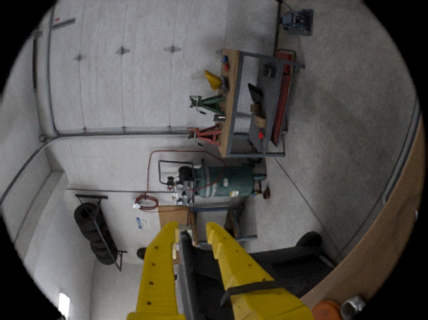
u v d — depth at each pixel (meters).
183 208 2.957
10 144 1.241
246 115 2.325
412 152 0.130
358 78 0.922
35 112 1.751
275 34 1.849
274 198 2.161
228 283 0.075
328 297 0.239
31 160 1.476
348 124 1.082
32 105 1.651
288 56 1.535
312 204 1.480
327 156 1.320
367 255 0.185
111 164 2.410
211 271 0.971
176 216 3.026
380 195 0.787
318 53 1.284
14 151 1.328
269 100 1.731
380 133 0.800
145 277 0.064
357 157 1.007
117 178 2.532
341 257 1.029
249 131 2.242
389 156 0.732
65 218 2.559
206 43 1.831
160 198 2.820
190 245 1.125
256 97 1.850
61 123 1.930
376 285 0.143
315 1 1.101
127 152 2.367
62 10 1.204
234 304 0.069
